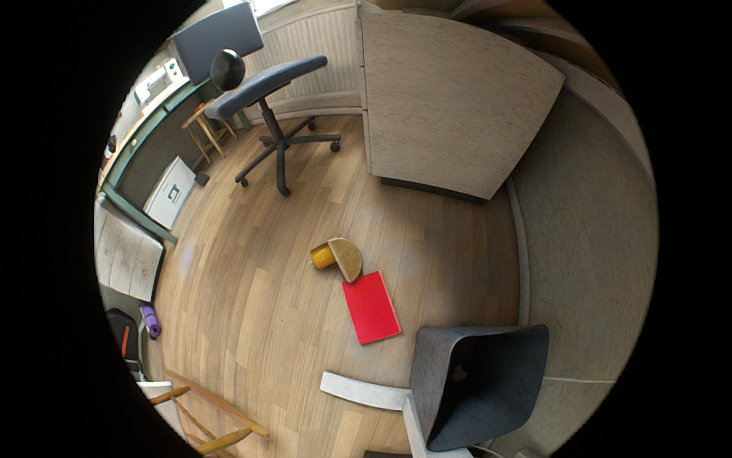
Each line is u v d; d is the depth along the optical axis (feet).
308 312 1.540
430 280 1.658
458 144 1.358
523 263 1.571
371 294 1.583
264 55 1.559
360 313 1.503
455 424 0.521
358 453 0.731
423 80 0.914
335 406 1.075
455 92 0.923
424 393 0.696
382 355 1.349
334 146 2.426
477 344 1.270
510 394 0.561
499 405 0.568
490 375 0.882
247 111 3.086
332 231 1.930
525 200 1.718
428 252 1.790
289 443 0.707
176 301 1.406
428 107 1.120
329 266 1.754
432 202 2.065
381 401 1.037
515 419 0.344
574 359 0.401
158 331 0.935
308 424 0.921
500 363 0.846
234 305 1.521
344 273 1.571
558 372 0.487
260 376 1.157
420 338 1.232
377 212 2.020
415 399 0.808
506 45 0.409
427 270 1.705
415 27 0.535
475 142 1.270
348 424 0.963
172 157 2.045
